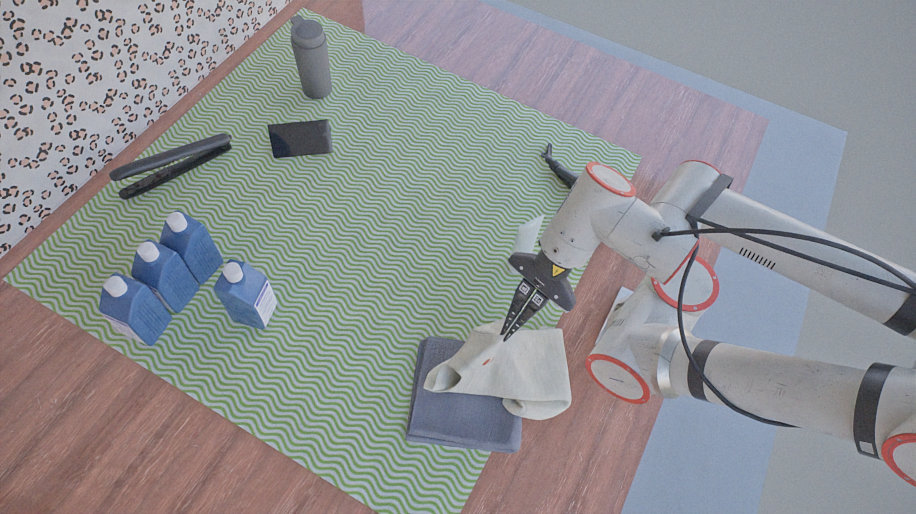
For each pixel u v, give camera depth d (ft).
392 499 3.335
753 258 2.729
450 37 5.272
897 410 2.208
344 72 4.970
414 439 3.468
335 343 3.774
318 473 3.379
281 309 3.867
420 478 3.400
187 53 4.567
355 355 3.742
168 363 3.643
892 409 2.220
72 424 3.433
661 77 5.183
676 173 2.887
